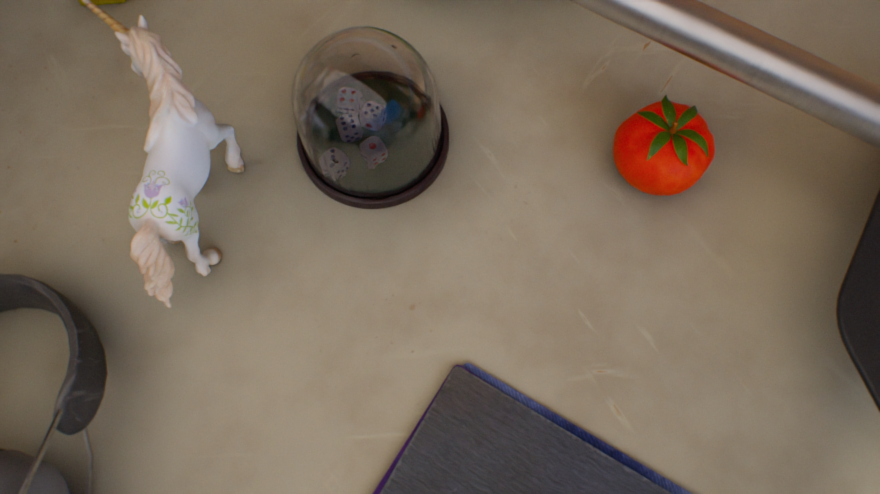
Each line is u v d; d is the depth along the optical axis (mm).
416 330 396
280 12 475
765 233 418
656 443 374
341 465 369
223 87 453
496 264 410
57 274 407
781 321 399
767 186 430
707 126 406
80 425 352
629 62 462
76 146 437
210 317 398
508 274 408
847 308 350
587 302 402
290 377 386
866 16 477
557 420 376
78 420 349
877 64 463
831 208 425
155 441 373
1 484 303
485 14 475
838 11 478
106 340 393
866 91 322
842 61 463
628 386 385
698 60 346
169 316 398
